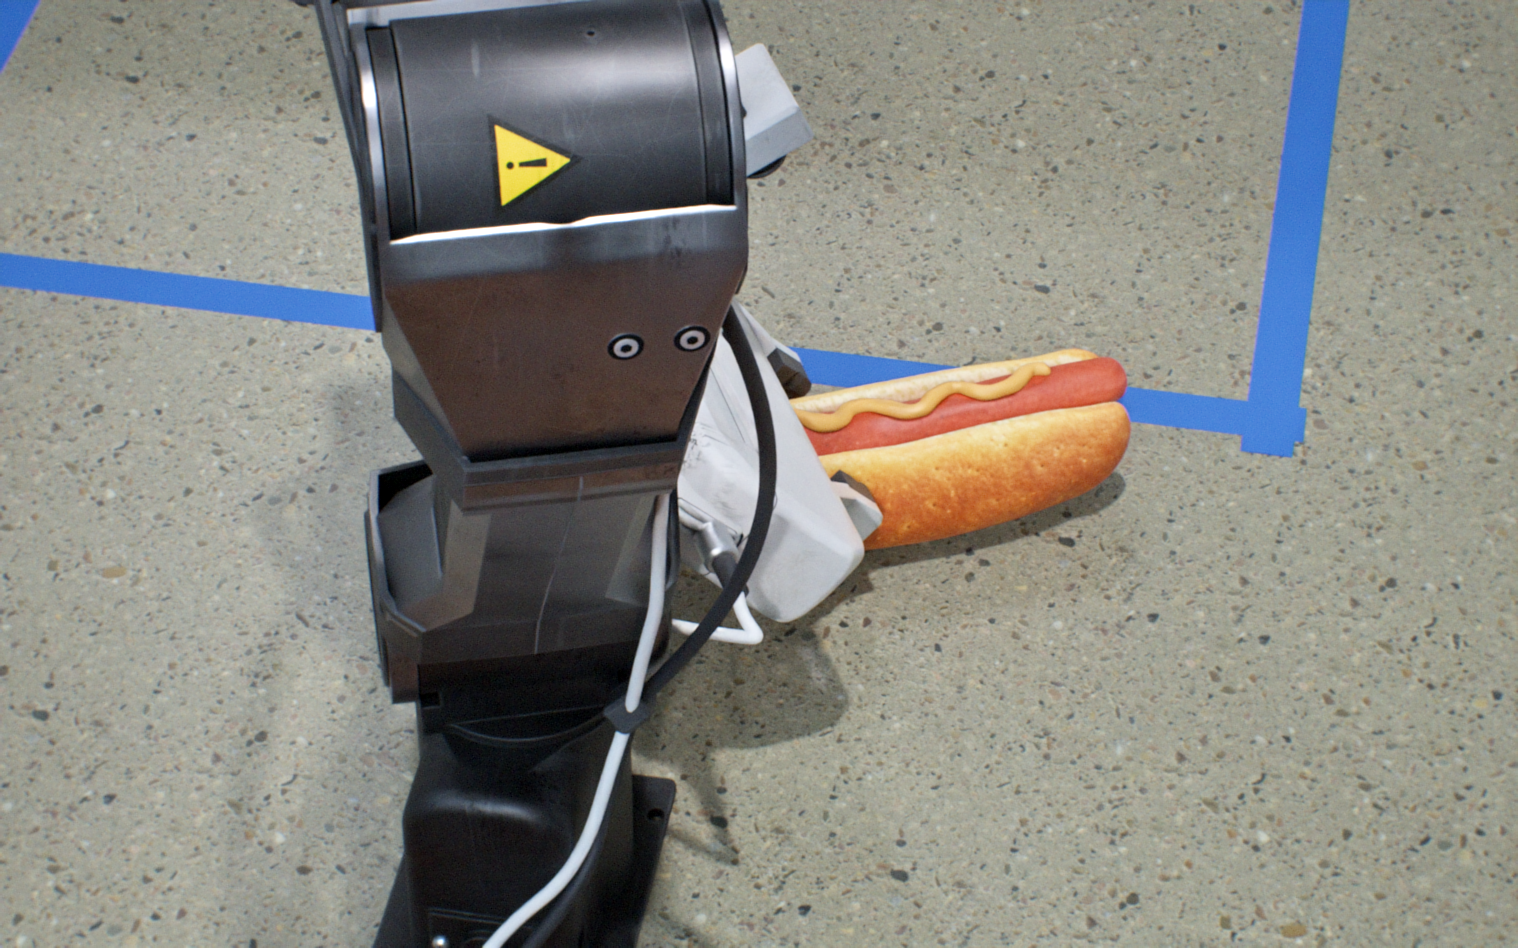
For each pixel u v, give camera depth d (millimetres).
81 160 1459
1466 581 1298
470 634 1065
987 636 1276
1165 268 1418
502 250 833
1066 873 1200
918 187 1452
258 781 1226
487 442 875
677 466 892
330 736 1241
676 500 1080
